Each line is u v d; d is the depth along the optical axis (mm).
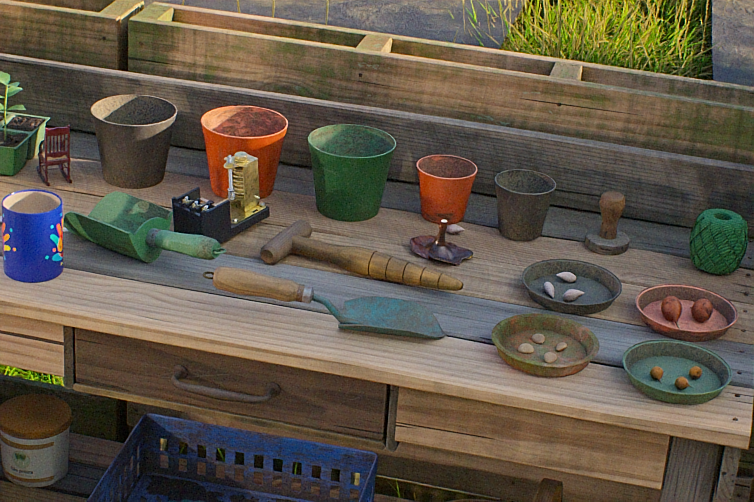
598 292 2294
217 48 2665
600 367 2116
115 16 2696
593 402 2036
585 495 2831
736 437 1990
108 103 2548
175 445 2753
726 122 2509
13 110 2719
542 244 2440
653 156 2483
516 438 2098
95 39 2711
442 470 2881
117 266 2274
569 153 2515
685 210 2505
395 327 2167
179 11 2776
